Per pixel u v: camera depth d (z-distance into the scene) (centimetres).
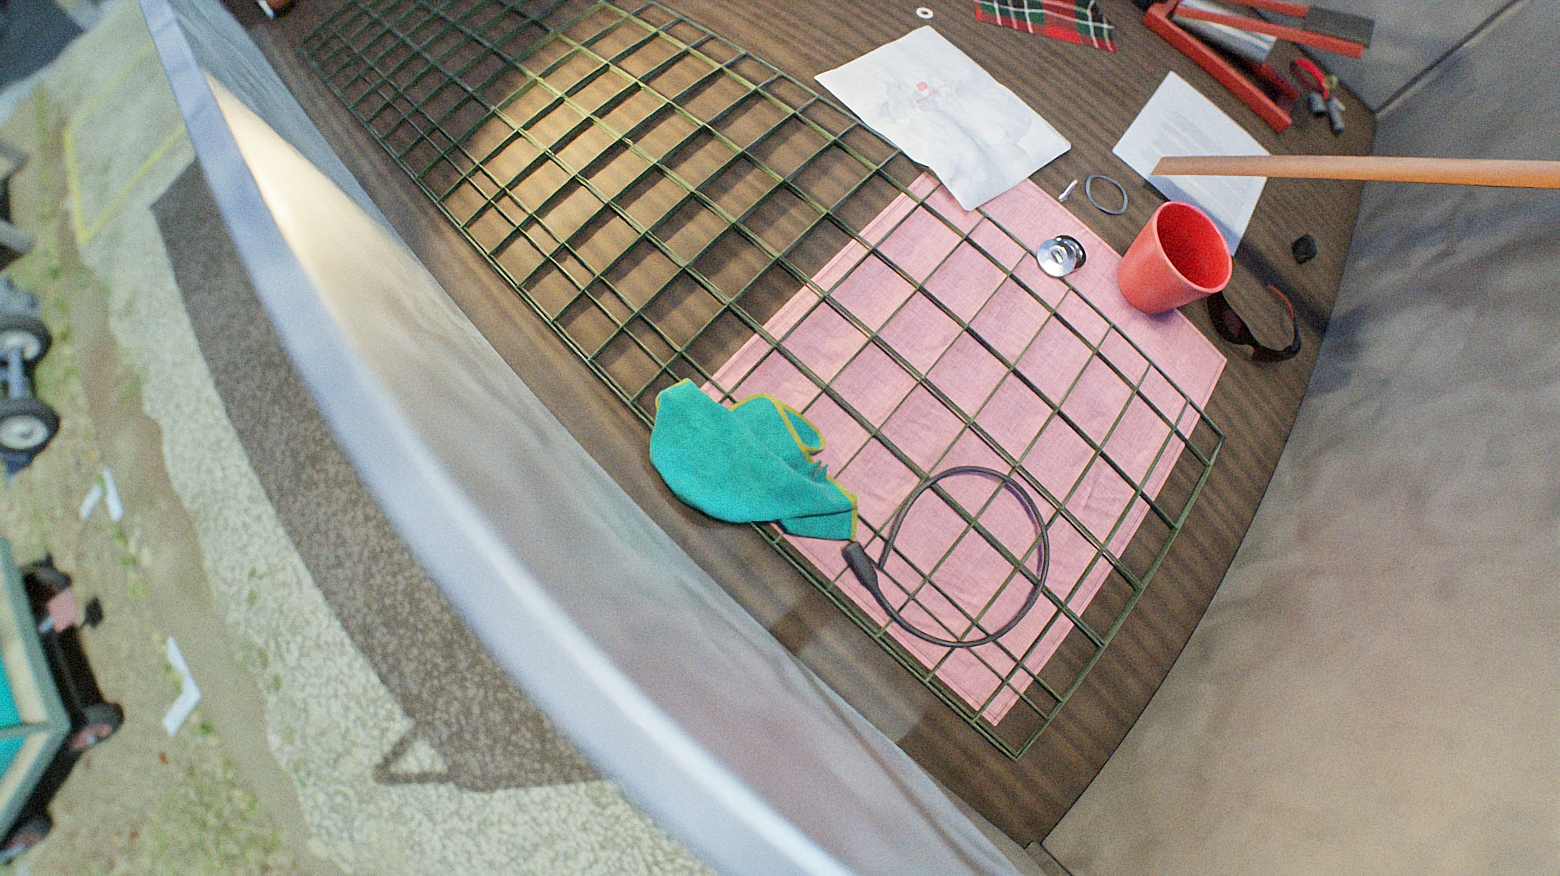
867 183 57.1
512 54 64.3
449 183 58.6
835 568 47.1
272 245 16.7
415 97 63.1
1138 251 48.3
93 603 101.1
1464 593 20.3
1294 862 19.7
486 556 13.8
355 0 70.1
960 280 53.9
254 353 119.3
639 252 55.3
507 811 92.2
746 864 11.7
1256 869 21.5
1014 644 44.9
